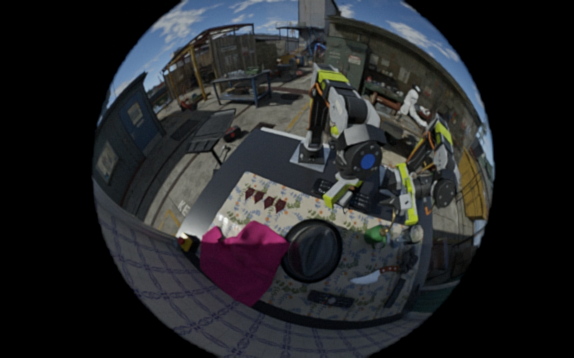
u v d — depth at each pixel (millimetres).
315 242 361
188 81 6172
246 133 2285
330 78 247
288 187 599
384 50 1612
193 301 126
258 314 236
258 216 513
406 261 289
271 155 718
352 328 160
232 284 319
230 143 2133
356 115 195
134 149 1512
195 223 468
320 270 294
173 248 328
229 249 411
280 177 632
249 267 359
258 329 140
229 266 353
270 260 390
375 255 386
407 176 256
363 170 182
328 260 308
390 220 473
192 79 6423
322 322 218
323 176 633
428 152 311
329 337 123
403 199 223
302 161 658
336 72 278
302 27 9478
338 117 197
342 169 264
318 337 129
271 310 266
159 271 123
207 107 3328
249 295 299
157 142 2408
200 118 2891
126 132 1026
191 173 1742
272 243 439
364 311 218
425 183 187
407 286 227
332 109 221
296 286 339
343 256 403
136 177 1637
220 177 631
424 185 190
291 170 656
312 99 399
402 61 1538
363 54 1780
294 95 3352
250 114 2725
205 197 556
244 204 544
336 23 1506
